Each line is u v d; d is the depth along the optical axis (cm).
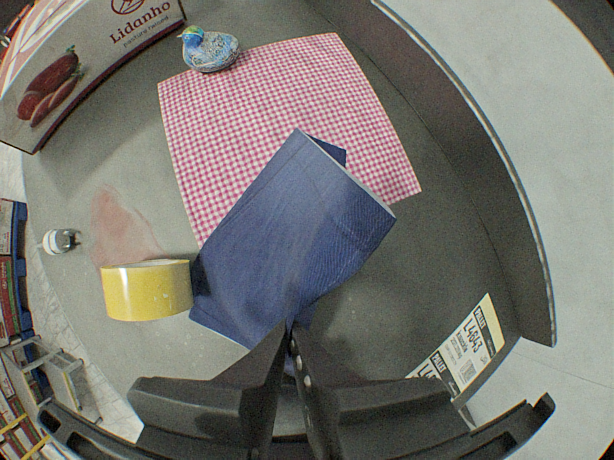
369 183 30.3
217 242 22.9
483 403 73.1
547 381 27.1
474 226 32.1
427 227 31.0
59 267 24.2
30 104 15.5
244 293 16.7
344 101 30.7
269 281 15.1
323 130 30.0
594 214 12.6
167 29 26.9
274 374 7.5
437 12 17.9
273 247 16.7
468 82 22.2
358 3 24.1
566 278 20.0
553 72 10.4
